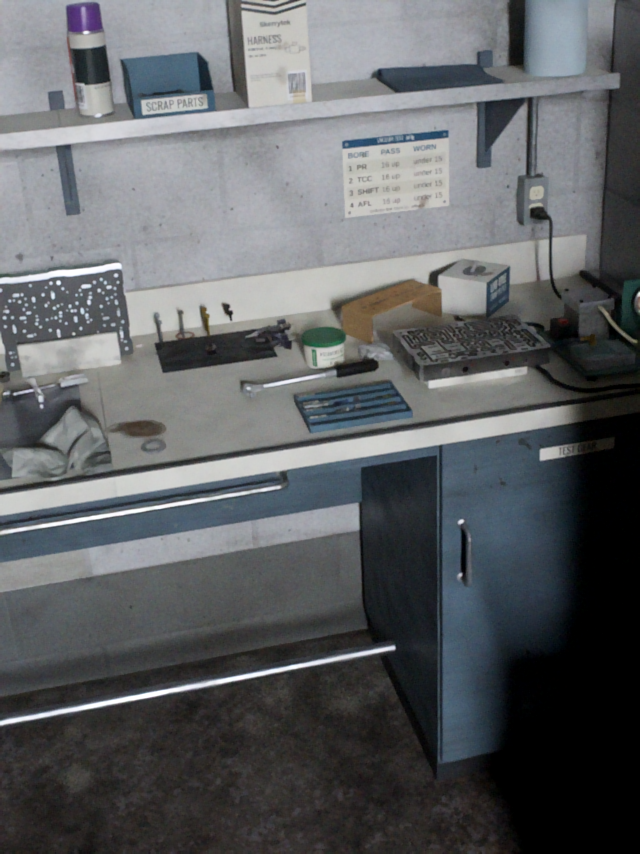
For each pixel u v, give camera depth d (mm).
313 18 2270
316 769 2527
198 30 2229
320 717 2680
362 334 2351
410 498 2289
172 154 2323
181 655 2878
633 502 2188
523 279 2615
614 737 2547
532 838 2316
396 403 2055
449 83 2177
